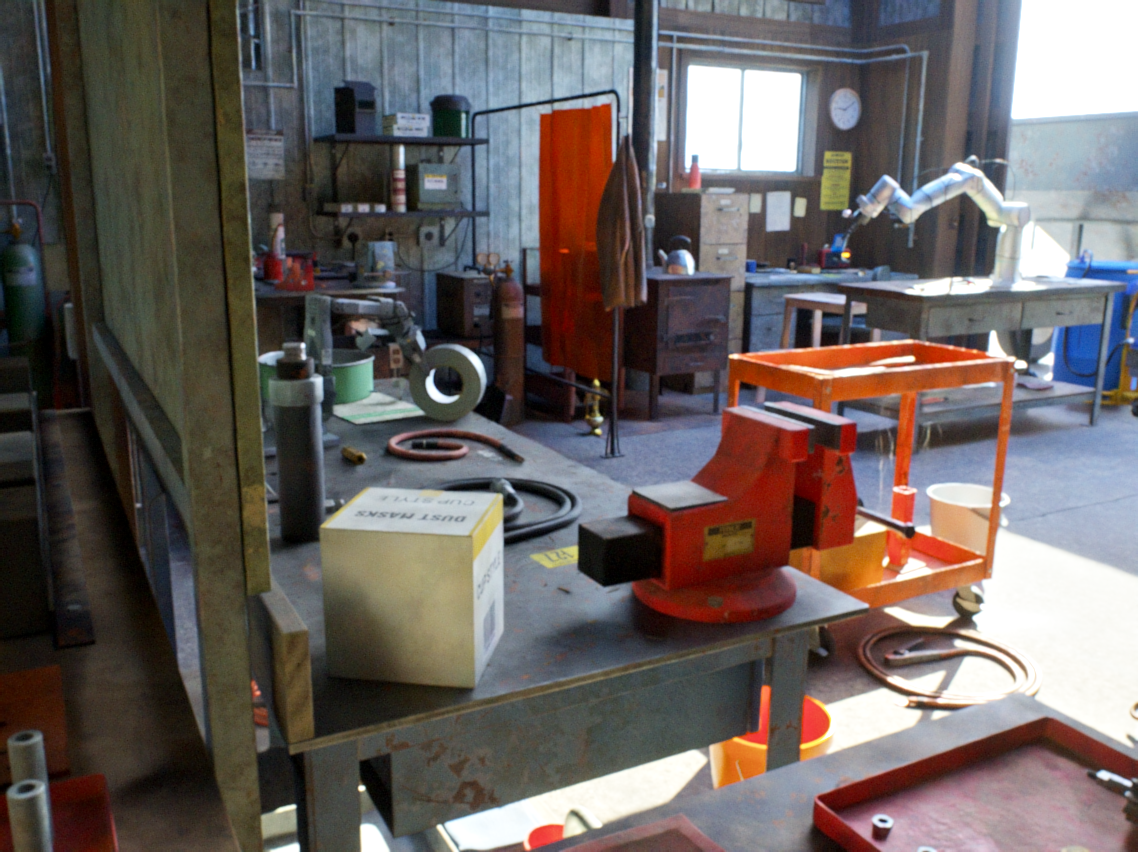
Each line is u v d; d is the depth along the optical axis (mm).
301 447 1300
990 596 3396
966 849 726
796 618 1104
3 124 5190
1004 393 3074
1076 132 7184
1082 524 4149
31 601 1064
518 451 1809
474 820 1789
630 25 6738
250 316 789
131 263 1464
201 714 2158
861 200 5169
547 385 6094
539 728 1089
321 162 5983
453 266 6499
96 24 1619
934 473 4900
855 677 2819
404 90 6125
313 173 5968
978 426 5909
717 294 5931
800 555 2931
